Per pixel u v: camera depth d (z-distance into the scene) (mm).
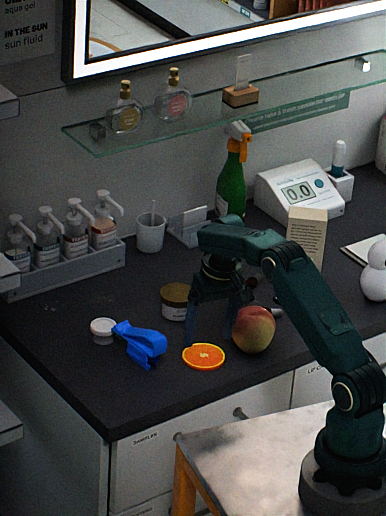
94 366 2529
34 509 2701
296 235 2823
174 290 2681
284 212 3004
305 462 2297
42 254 2676
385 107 3263
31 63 2560
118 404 2447
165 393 2490
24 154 2641
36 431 2605
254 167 3065
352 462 2223
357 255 2937
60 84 2625
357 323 2747
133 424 2423
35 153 2657
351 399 2175
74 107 2670
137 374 2525
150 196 2901
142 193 2883
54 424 2540
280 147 3091
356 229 3046
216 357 2587
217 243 2347
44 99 2615
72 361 2533
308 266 2260
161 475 2535
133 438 2441
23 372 2583
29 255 2655
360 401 2175
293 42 2976
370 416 2210
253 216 3038
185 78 2822
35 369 2542
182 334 2645
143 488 2518
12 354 2599
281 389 2654
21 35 2518
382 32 3144
